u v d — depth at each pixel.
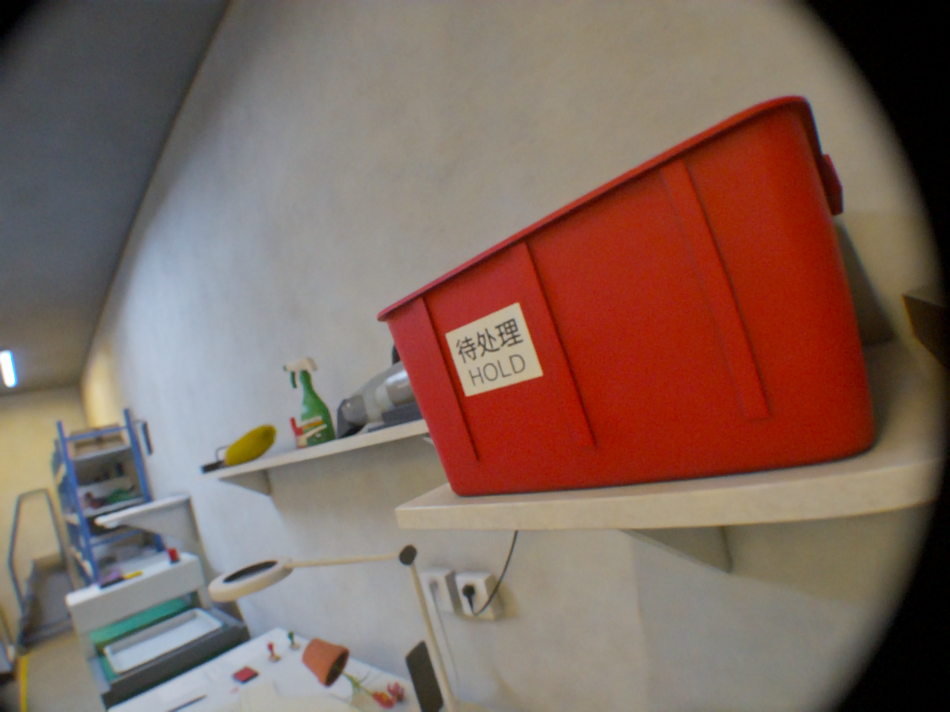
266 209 1.427
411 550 0.896
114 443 3.278
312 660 1.141
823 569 0.541
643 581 0.734
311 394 1.169
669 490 0.251
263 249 1.478
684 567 0.682
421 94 0.912
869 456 0.192
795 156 0.190
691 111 0.580
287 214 1.342
